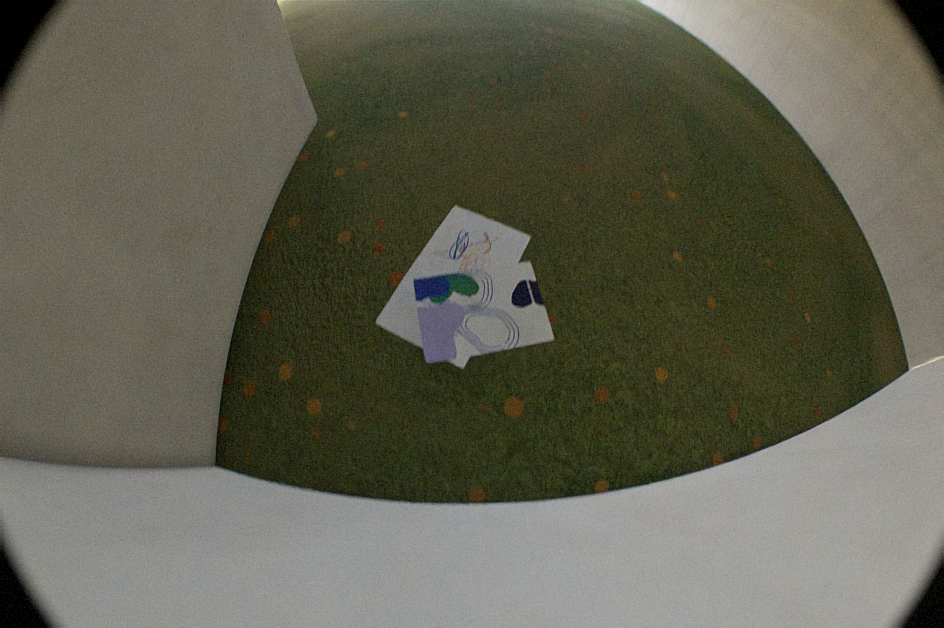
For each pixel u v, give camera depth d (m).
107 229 0.239
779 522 0.178
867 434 0.260
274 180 0.748
